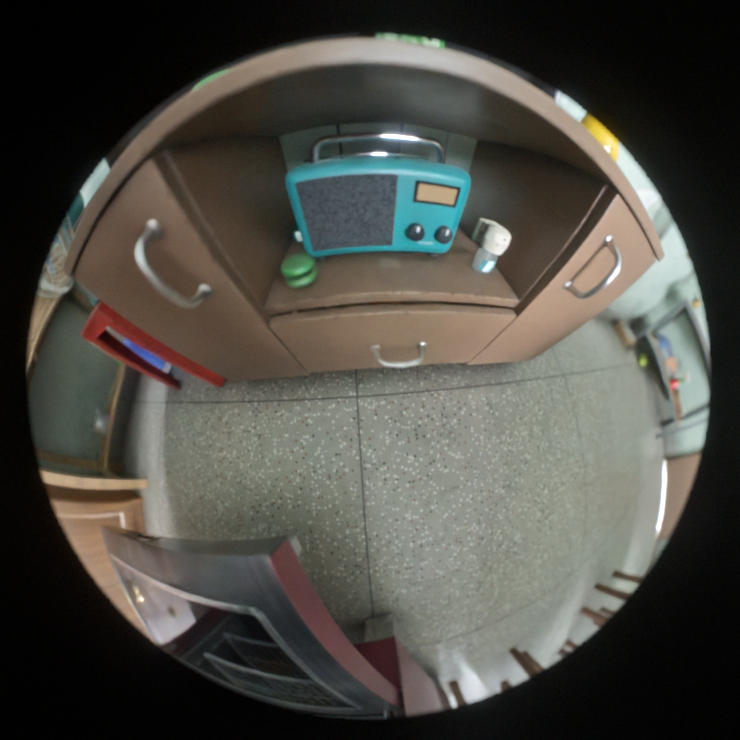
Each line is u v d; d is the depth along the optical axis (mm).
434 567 288
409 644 158
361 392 481
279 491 378
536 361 507
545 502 318
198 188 64
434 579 271
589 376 473
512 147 90
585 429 388
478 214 254
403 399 471
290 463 409
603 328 604
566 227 96
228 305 180
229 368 353
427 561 298
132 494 268
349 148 201
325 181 132
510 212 175
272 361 344
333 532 339
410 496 374
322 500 373
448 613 209
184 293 139
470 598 225
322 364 380
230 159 78
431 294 227
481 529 320
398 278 235
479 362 427
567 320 228
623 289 105
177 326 186
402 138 98
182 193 53
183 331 200
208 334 224
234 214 124
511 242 202
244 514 344
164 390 493
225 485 373
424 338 305
